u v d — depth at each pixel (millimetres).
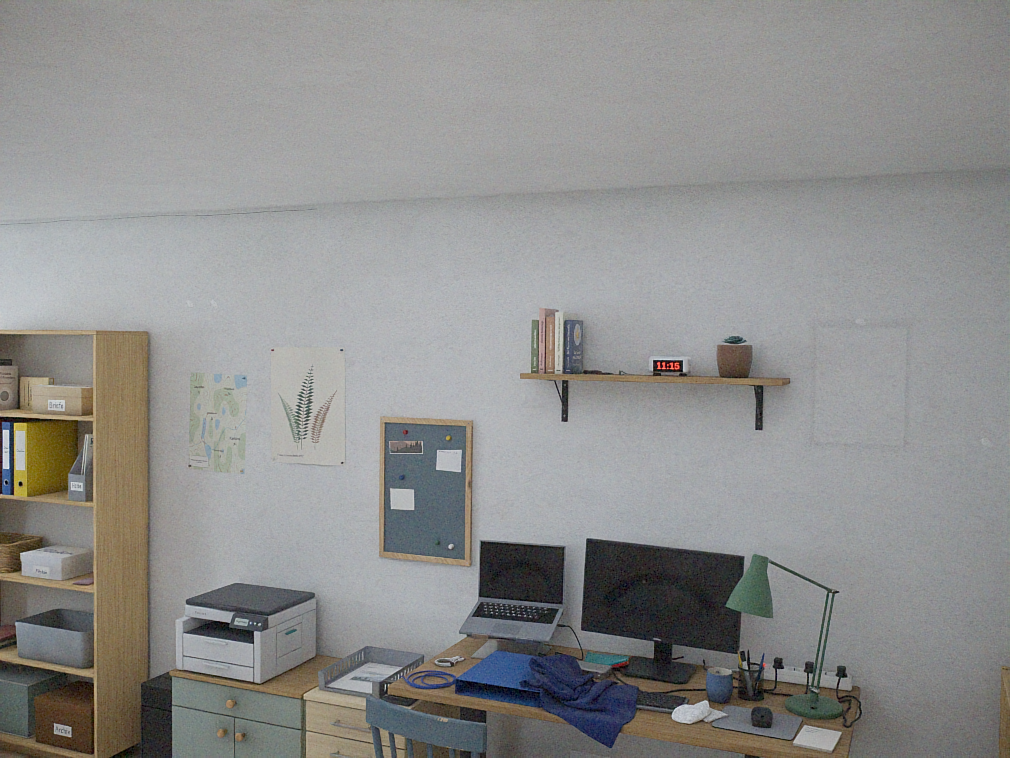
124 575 4299
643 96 2230
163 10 1685
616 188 3541
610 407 3595
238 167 3203
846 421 3280
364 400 3994
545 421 3694
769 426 3377
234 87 2193
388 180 3427
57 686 4533
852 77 2051
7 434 4336
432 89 2191
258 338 4188
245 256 4202
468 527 3810
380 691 3467
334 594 4074
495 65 1997
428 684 3205
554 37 1810
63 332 4188
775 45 1841
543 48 1878
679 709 2969
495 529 3785
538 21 1721
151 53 1939
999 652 3119
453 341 3833
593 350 3614
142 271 4422
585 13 1677
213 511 4304
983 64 1944
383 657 3839
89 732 4225
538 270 3689
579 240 3623
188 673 3833
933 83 2088
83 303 4563
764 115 2398
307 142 2790
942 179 3147
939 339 3163
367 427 3992
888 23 1707
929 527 3189
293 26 1764
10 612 4760
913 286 3189
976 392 3126
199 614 3875
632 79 2089
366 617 4018
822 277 3297
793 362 3341
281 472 4160
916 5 1615
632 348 3557
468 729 2551
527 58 1945
